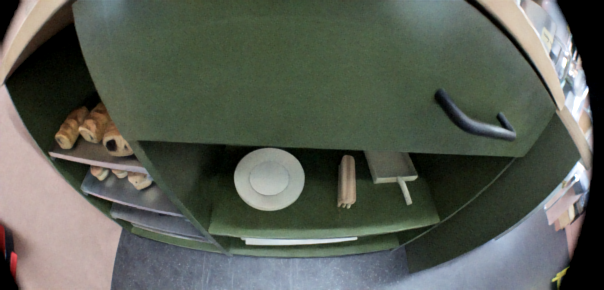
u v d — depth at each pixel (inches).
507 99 4.29
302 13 3.41
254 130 5.92
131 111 5.10
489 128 3.69
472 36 3.07
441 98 4.43
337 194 21.13
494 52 3.14
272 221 18.63
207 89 4.77
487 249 26.08
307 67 4.39
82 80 13.47
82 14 2.21
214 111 5.33
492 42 2.93
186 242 25.12
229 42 3.85
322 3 3.23
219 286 24.18
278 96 5.02
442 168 19.82
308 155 24.49
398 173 23.36
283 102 5.16
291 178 21.01
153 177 9.52
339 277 26.53
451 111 4.05
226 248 23.98
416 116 5.42
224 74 4.47
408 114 5.38
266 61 4.26
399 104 5.11
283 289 24.99
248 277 25.82
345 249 26.61
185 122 5.60
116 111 5.02
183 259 26.07
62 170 11.18
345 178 20.05
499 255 23.82
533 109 4.21
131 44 3.46
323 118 5.58
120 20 2.87
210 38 3.73
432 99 4.87
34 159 8.13
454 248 17.69
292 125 5.79
